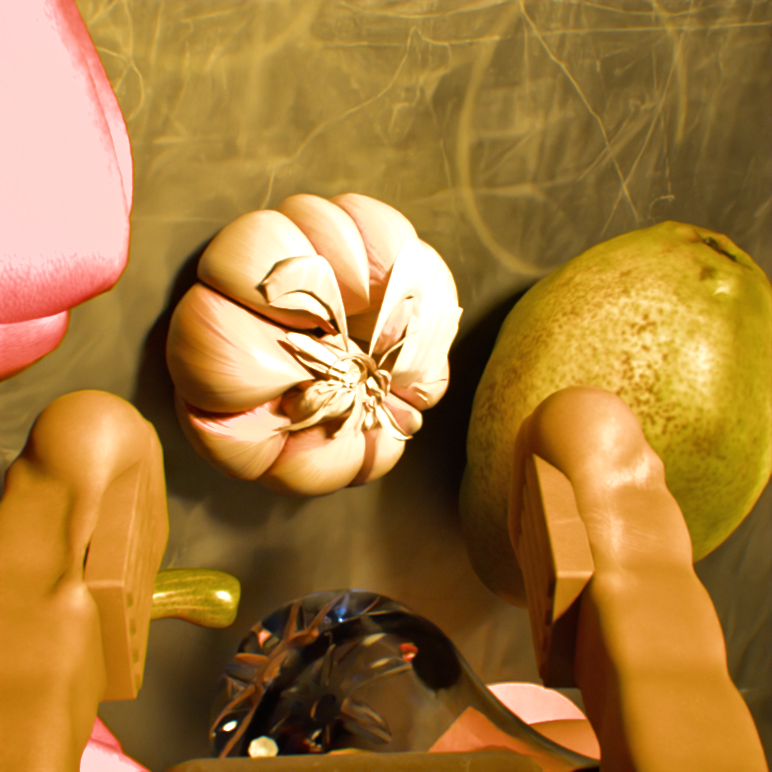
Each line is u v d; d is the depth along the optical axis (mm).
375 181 264
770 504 379
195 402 236
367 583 296
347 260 231
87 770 185
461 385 295
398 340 243
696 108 312
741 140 325
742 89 319
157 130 233
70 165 152
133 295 240
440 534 305
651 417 240
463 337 291
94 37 222
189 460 258
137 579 186
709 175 322
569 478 196
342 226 233
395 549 298
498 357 264
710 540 255
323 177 257
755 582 387
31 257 152
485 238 286
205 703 279
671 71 304
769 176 335
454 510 305
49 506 190
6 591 175
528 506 202
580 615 181
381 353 244
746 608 388
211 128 239
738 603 385
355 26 251
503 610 326
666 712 159
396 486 292
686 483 244
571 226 300
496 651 329
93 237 161
